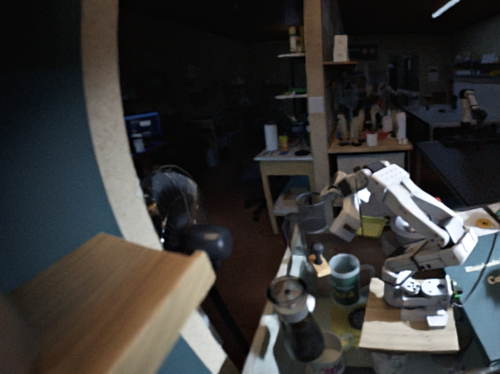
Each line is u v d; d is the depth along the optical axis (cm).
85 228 10.4
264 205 222.6
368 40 642.0
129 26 221.9
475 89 386.2
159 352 5.7
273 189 279.9
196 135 342.6
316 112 162.7
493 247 44.0
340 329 57.7
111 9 14.5
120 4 198.2
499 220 155.7
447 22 502.9
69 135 10.2
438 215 28.6
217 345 23.1
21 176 6.5
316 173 171.3
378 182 29.9
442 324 27.3
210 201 238.1
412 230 54.5
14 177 6.1
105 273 8.2
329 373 30.5
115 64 15.9
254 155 417.2
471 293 32.8
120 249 10.6
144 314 6.3
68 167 9.9
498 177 116.8
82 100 11.5
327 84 186.3
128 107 230.9
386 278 31.4
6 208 5.5
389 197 29.3
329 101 197.2
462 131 184.7
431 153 167.9
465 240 23.6
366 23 523.7
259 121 663.1
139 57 248.0
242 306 107.4
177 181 50.1
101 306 6.2
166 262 10.8
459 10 398.8
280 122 175.6
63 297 5.7
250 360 22.9
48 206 7.9
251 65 644.9
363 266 54.4
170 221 44.2
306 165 179.0
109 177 14.7
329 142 169.8
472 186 110.7
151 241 18.5
